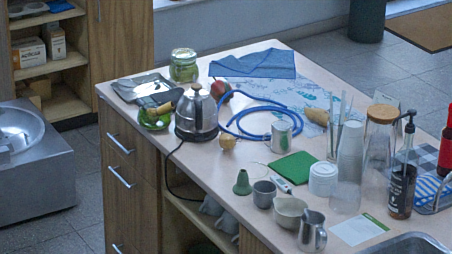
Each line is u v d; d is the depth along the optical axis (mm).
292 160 3124
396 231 2816
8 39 4807
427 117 5474
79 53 5176
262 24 6158
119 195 3650
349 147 2967
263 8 6108
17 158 4411
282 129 3135
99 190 4780
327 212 2893
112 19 5061
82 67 5202
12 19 4855
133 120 3361
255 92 3545
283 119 3374
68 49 5217
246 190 2959
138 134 3364
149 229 3489
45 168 4445
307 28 6360
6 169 4326
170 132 3286
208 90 3555
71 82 5393
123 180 3490
